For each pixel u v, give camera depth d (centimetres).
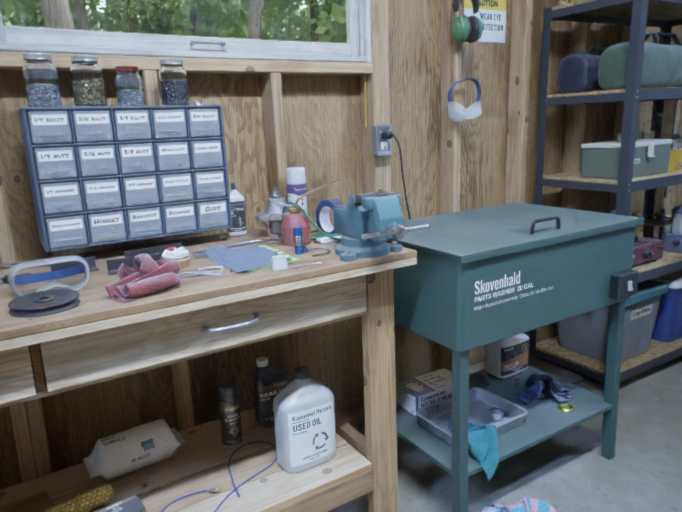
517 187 262.4
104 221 152.2
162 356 125.9
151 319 123.1
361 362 240.7
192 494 155.7
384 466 169.0
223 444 178.7
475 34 221.4
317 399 162.4
